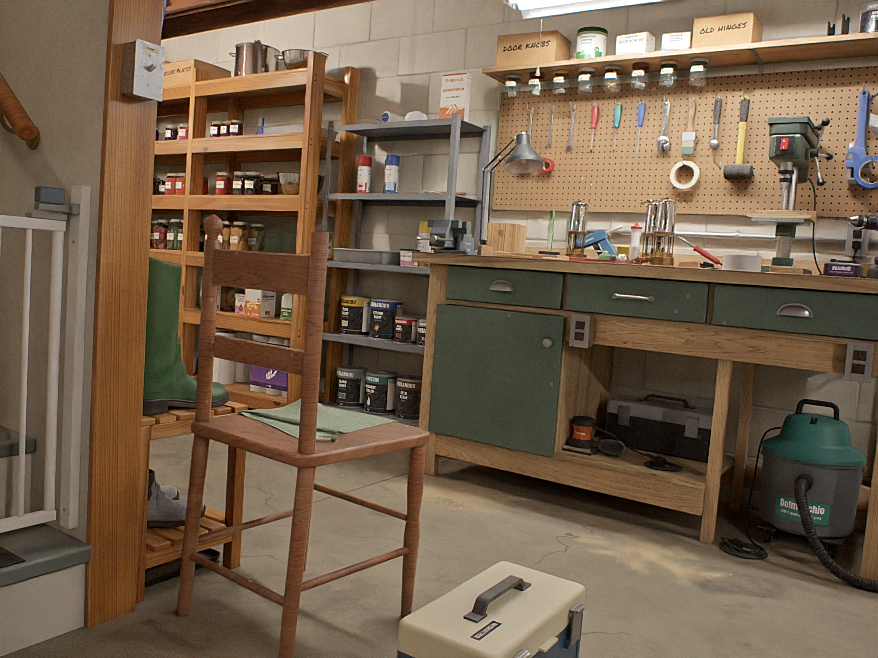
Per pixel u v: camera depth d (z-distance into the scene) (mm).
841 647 1754
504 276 2793
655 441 2813
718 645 1729
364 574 1997
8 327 1758
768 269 2425
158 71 1546
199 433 1644
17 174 1725
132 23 1537
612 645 1697
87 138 1561
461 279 2898
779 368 2804
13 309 1744
